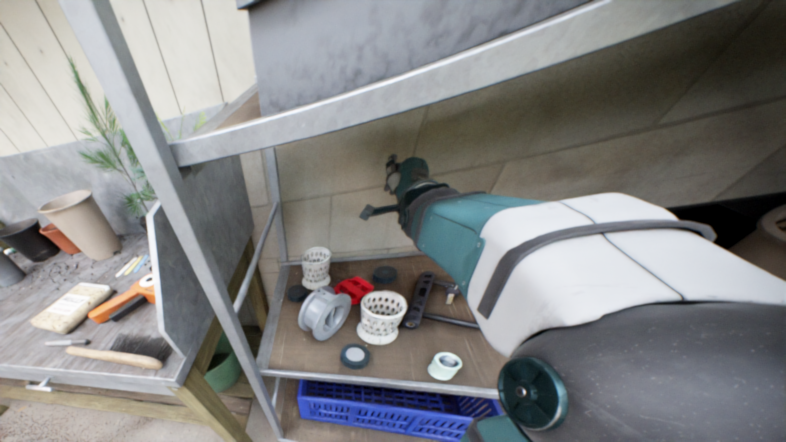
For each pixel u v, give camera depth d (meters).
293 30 0.247
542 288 0.152
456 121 0.649
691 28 0.531
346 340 0.661
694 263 0.136
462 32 0.235
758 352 0.100
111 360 0.552
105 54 0.206
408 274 0.774
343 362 0.605
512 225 0.182
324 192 0.823
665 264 0.139
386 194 0.793
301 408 0.952
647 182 0.689
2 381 1.593
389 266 0.784
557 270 0.151
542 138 0.651
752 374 0.098
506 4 0.224
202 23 0.617
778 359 0.097
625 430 0.112
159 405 1.207
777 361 0.097
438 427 0.826
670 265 0.138
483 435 0.192
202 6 0.601
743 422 0.096
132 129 0.239
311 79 0.267
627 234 0.155
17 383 1.550
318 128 0.232
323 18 0.240
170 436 1.343
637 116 0.611
